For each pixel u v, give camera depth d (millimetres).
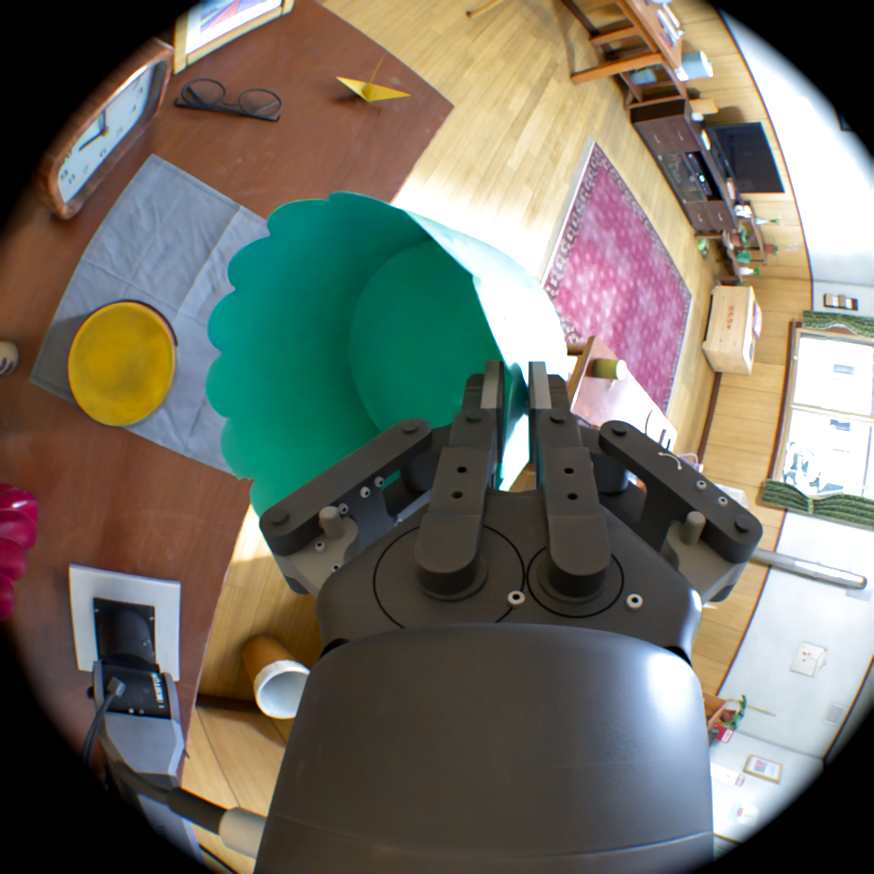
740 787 1577
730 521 93
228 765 994
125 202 311
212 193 373
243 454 259
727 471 3694
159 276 358
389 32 1333
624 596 83
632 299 2735
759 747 2233
